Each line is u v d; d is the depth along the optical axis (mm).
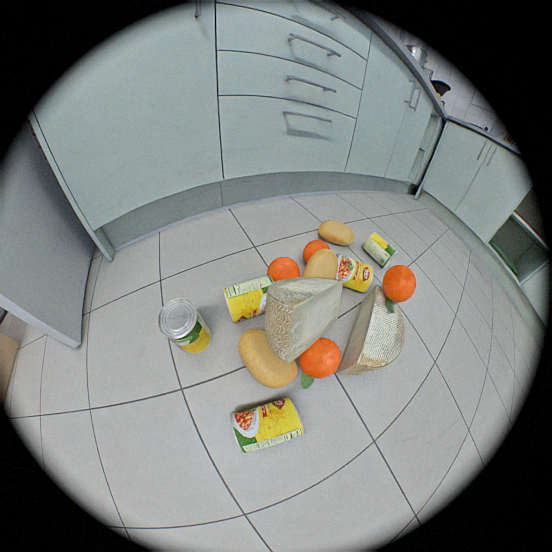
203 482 152
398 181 960
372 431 209
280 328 217
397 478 121
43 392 149
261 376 248
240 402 265
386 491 108
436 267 510
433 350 299
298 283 301
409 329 346
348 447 197
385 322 268
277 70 231
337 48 165
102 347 290
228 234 545
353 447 195
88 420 168
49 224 223
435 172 751
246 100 296
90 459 109
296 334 218
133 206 393
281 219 606
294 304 204
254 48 161
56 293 231
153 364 292
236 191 607
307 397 271
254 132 392
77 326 285
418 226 725
